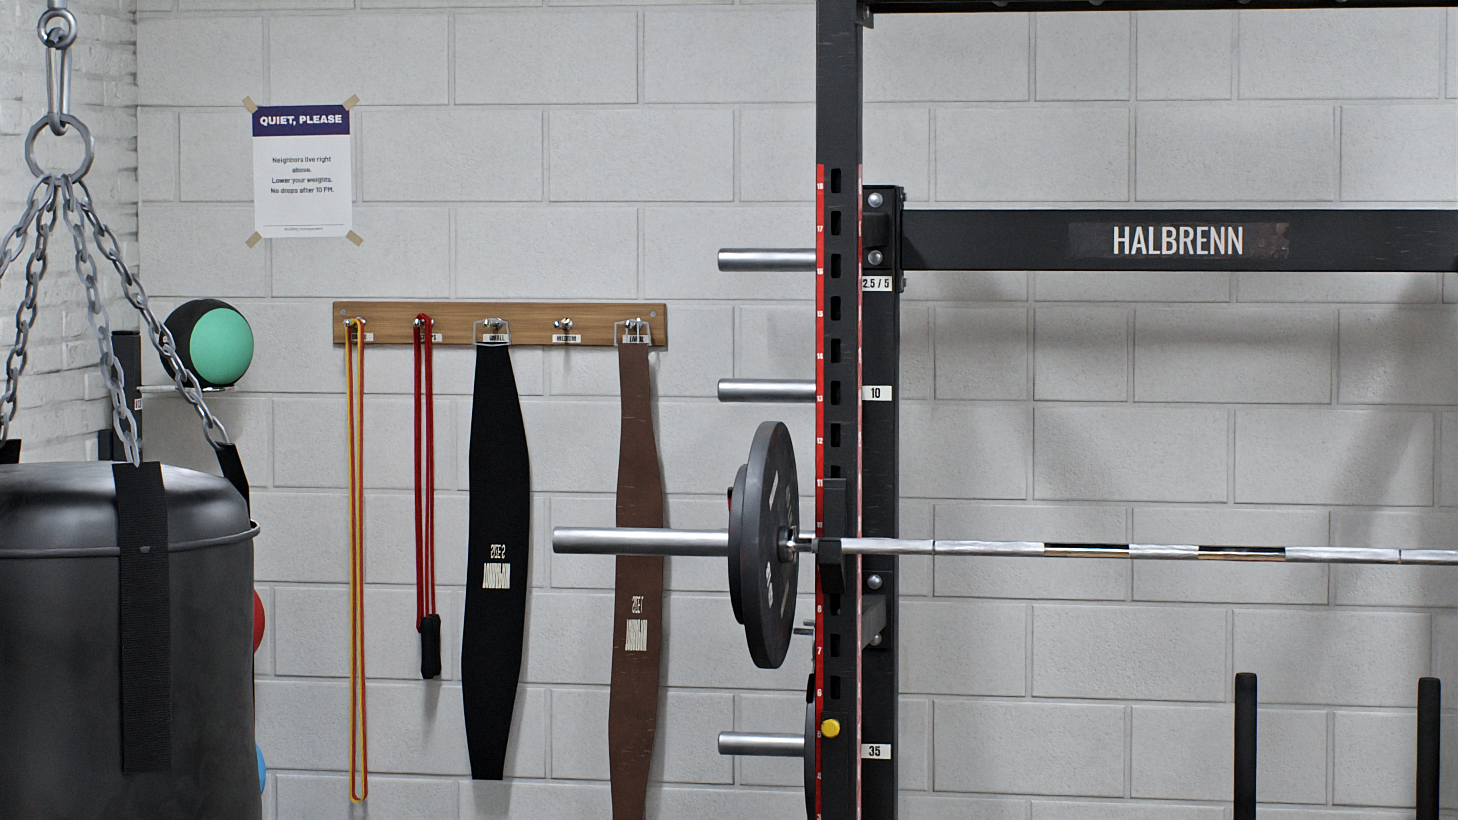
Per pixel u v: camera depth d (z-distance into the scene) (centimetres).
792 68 644.5
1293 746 634.4
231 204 668.9
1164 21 630.1
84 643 272.5
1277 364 630.2
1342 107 624.8
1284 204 628.4
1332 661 632.0
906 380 644.3
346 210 663.7
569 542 567.5
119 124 661.4
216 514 281.0
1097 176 634.4
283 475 670.2
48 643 272.0
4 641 272.1
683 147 649.7
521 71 655.0
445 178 659.5
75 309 639.5
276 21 664.0
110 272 658.1
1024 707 643.9
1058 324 637.7
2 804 272.5
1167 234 604.1
